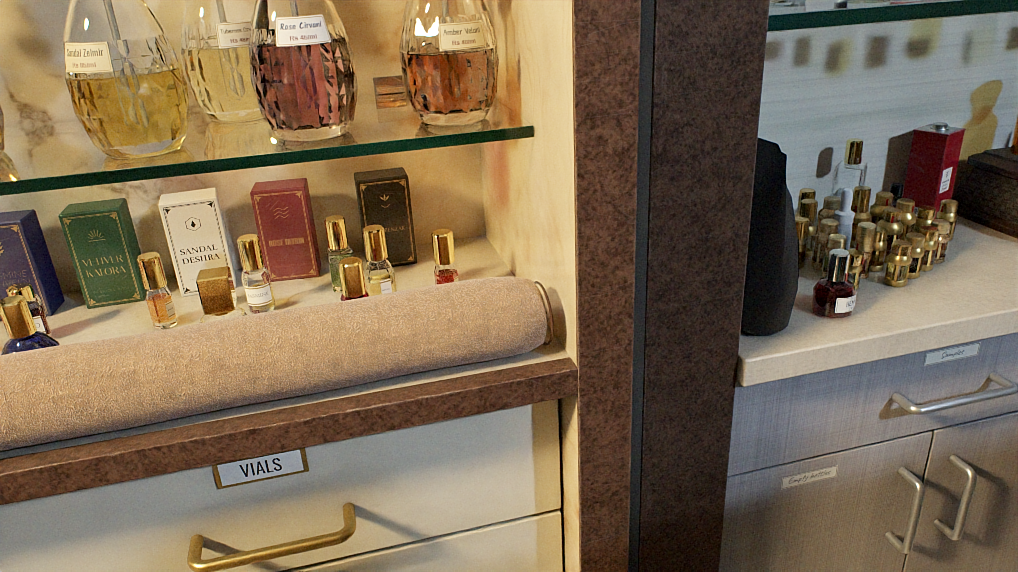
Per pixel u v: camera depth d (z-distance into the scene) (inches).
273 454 23.08
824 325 29.12
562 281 23.10
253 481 23.27
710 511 30.12
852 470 33.04
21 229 26.67
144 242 30.12
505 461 25.64
